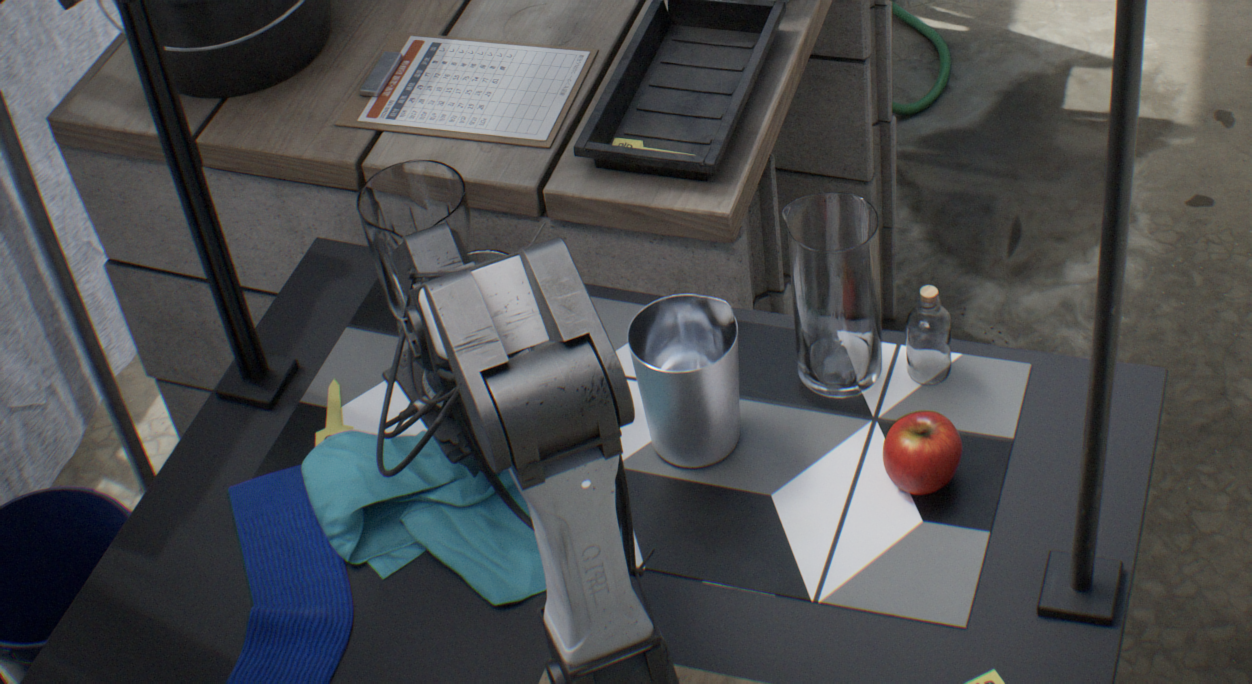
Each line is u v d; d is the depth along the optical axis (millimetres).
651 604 1402
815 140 2314
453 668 1361
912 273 2724
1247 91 3015
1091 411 1242
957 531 1435
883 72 2379
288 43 1872
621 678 1182
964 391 1564
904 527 1444
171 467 1556
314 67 1917
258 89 1885
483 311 1069
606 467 1081
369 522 1486
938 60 3162
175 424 2177
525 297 1113
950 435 1453
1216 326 2569
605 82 1855
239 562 1462
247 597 1430
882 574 1406
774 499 1481
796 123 2308
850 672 1332
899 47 3203
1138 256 2708
